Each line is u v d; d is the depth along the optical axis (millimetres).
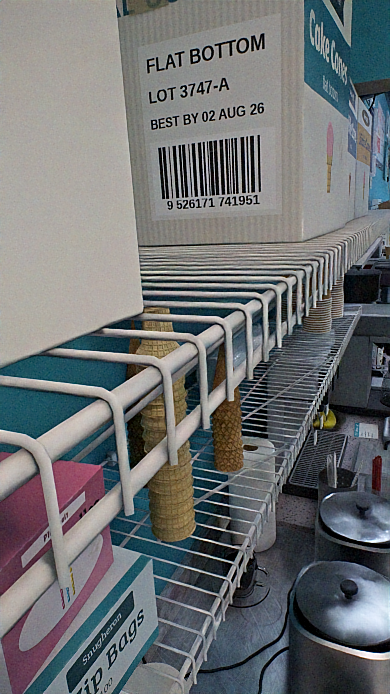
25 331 135
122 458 114
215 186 508
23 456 89
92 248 158
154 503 584
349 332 1499
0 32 119
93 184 156
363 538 972
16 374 616
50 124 137
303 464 1583
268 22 442
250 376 207
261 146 475
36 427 656
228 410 708
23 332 135
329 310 1473
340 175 650
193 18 470
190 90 491
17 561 309
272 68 451
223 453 730
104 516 114
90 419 106
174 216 539
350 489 1275
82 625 370
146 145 529
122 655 405
